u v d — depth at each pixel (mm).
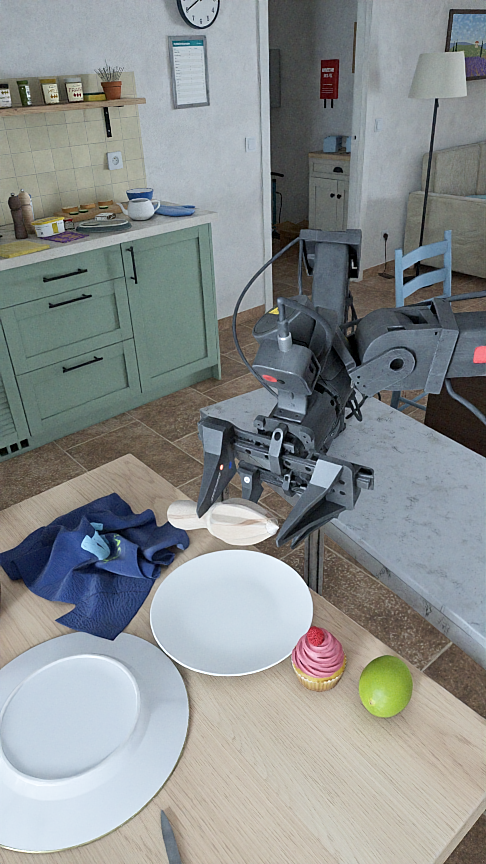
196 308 3140
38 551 928
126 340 2925
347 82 5049
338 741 672
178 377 3225
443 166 4696
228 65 3374
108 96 2897
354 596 2010
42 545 957
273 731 686
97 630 812
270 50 5385
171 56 3132
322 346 549
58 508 1053
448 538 942
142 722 685
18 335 2565
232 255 3897
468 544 929
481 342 547
